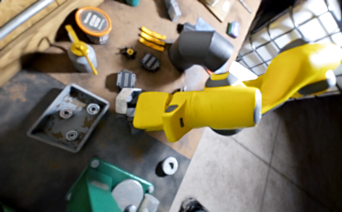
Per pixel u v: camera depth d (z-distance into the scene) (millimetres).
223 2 947
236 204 1869
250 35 1697
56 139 467
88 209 275
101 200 312
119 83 559
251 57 1824
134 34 651
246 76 1131
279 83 387
